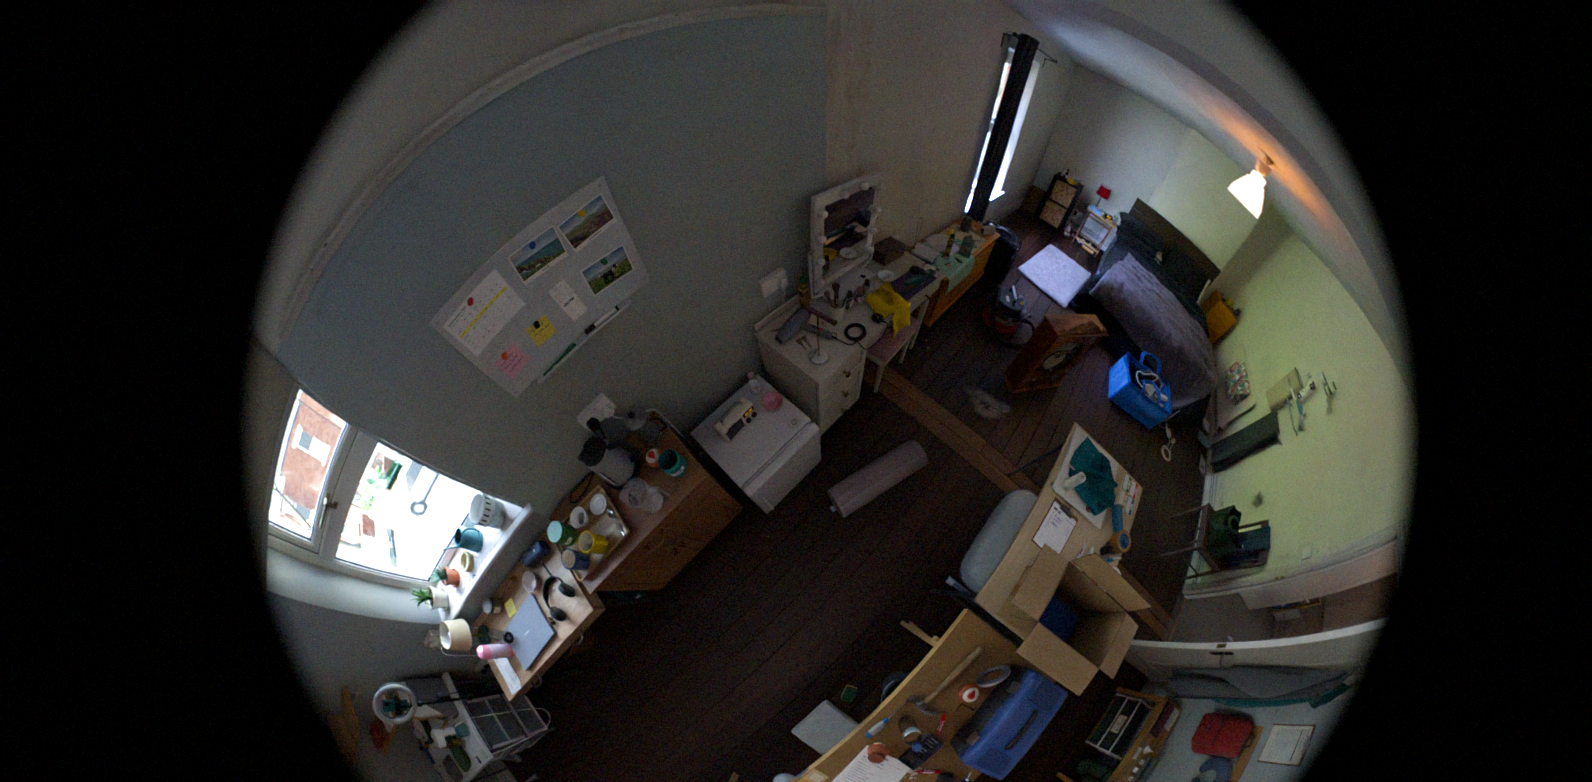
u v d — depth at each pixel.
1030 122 2.013
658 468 1.191
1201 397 1.746
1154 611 1.469
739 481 1.451
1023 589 0.775
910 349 2.399
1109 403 2.233
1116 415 2.185
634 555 1.109
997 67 1.121
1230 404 1.796
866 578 1.735
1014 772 1.105
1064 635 0.865
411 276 0.272
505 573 0.986
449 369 0.485
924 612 1.643
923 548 1.803
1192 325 1.888
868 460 2.034
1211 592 1.182
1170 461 1.990
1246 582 0.856
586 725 1.200
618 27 0.244
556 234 0.563
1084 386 2.299
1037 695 0.706
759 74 0.601
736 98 0.633
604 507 1.097
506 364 0.646
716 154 0.755
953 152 1.627
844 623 1.627
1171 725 0.698
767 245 1.219
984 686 0.806
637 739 1.219
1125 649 0.641
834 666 1.519
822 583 1.724
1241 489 1.319
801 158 0.989
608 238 0.698
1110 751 0.905
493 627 0.853
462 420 0.585
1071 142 2.540
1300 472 0.654
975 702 0.851
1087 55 0.955
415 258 0.261
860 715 1.385
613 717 1.267
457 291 0.408
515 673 0.774
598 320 0.828
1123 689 1.198
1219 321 2.161
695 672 1.471
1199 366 1.691
